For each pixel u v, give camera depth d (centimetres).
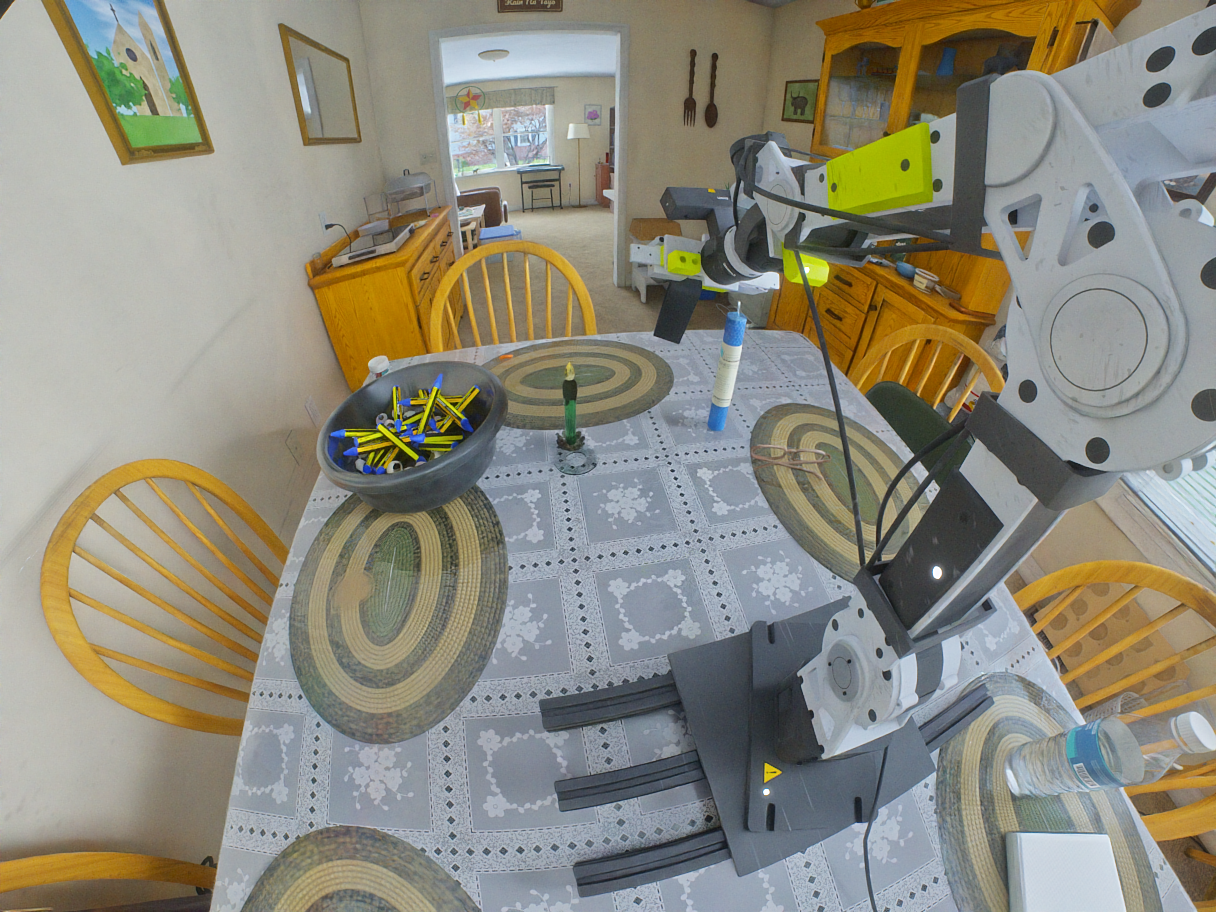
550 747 33.8
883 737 23.7
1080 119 5.1
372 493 44.2
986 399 11.7
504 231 371.0
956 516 13.9
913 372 141.9
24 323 25.3
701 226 293.1
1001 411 11.1
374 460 53.2
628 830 28.0
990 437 11.8
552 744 34.1
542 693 37.9
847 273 164.8
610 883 22.4
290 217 107.3
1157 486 64.7
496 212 470.6
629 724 35.8
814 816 24.4
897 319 141.9
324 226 135.1
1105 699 73.1
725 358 57.8
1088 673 81.3
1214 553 52.2
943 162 11.0
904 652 16.4
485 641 41.3
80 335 35.1
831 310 183.2
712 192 37.5
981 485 12.8
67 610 24.0
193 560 47.6
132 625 32.9
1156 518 64.7
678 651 37.7
